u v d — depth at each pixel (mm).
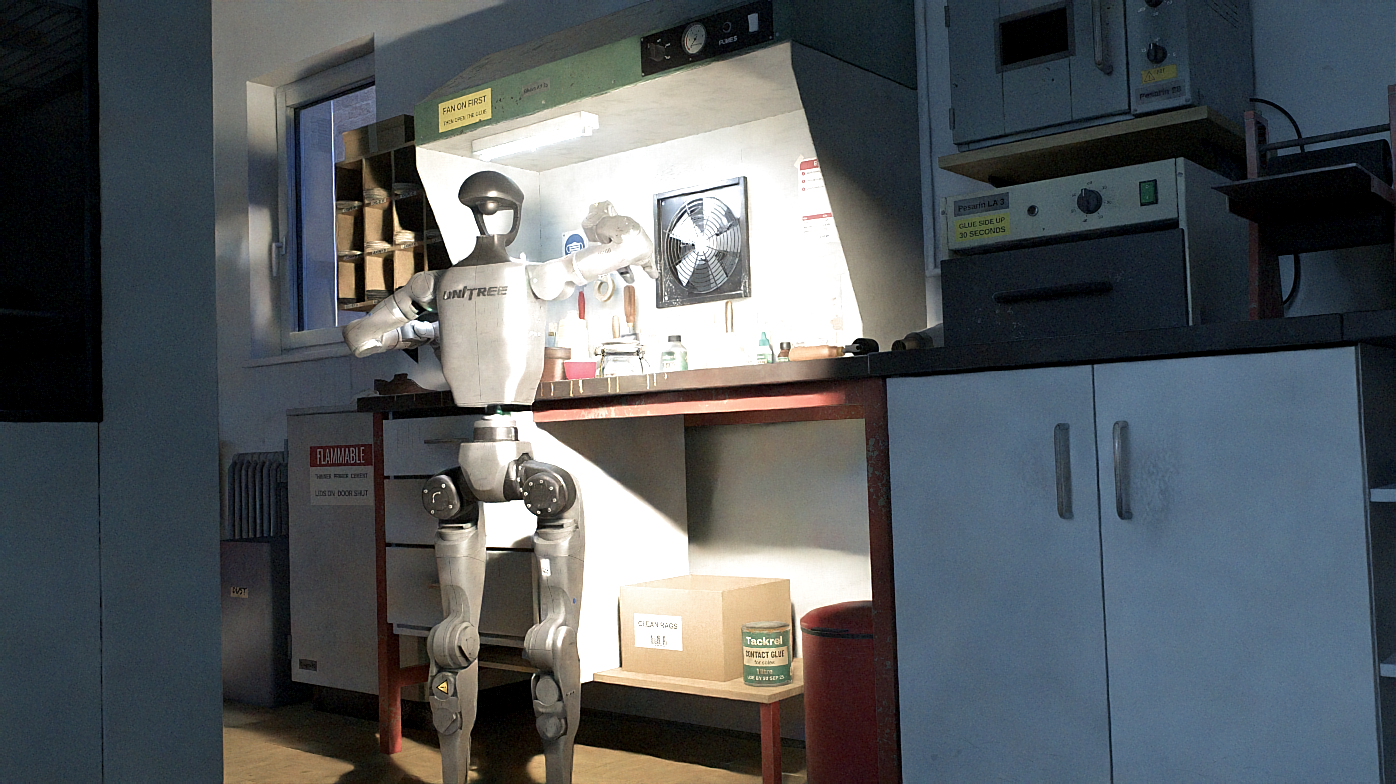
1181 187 2056
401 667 3344
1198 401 1840
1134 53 2169
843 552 3021
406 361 4108
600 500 2976
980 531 2060
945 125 2862
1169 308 2050
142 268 1400
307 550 3629
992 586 2045
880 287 2729
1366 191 1901
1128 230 2163
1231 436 1810
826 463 3056
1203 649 1831
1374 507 1741
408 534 3079
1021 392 2017
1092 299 2133
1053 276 2178
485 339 2477
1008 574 2027
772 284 3077
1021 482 2015
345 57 4510
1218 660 1817
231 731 3450
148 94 1416
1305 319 1712
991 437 2050
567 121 3000
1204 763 1828
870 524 2240
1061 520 1971
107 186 1374
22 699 1277
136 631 1372
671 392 2556
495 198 2515
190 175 1451
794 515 3114
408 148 3683
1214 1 2234
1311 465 1742
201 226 1458
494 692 3522
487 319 2474
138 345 1391
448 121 3186
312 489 3617
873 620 2233
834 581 3036
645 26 2820
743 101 2943
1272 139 2414
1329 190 1883
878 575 2228
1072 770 1954
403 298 2572
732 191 3160
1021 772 2008
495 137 3164
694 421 3223
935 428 2115
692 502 3324
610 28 2992
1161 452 1874
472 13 3922
